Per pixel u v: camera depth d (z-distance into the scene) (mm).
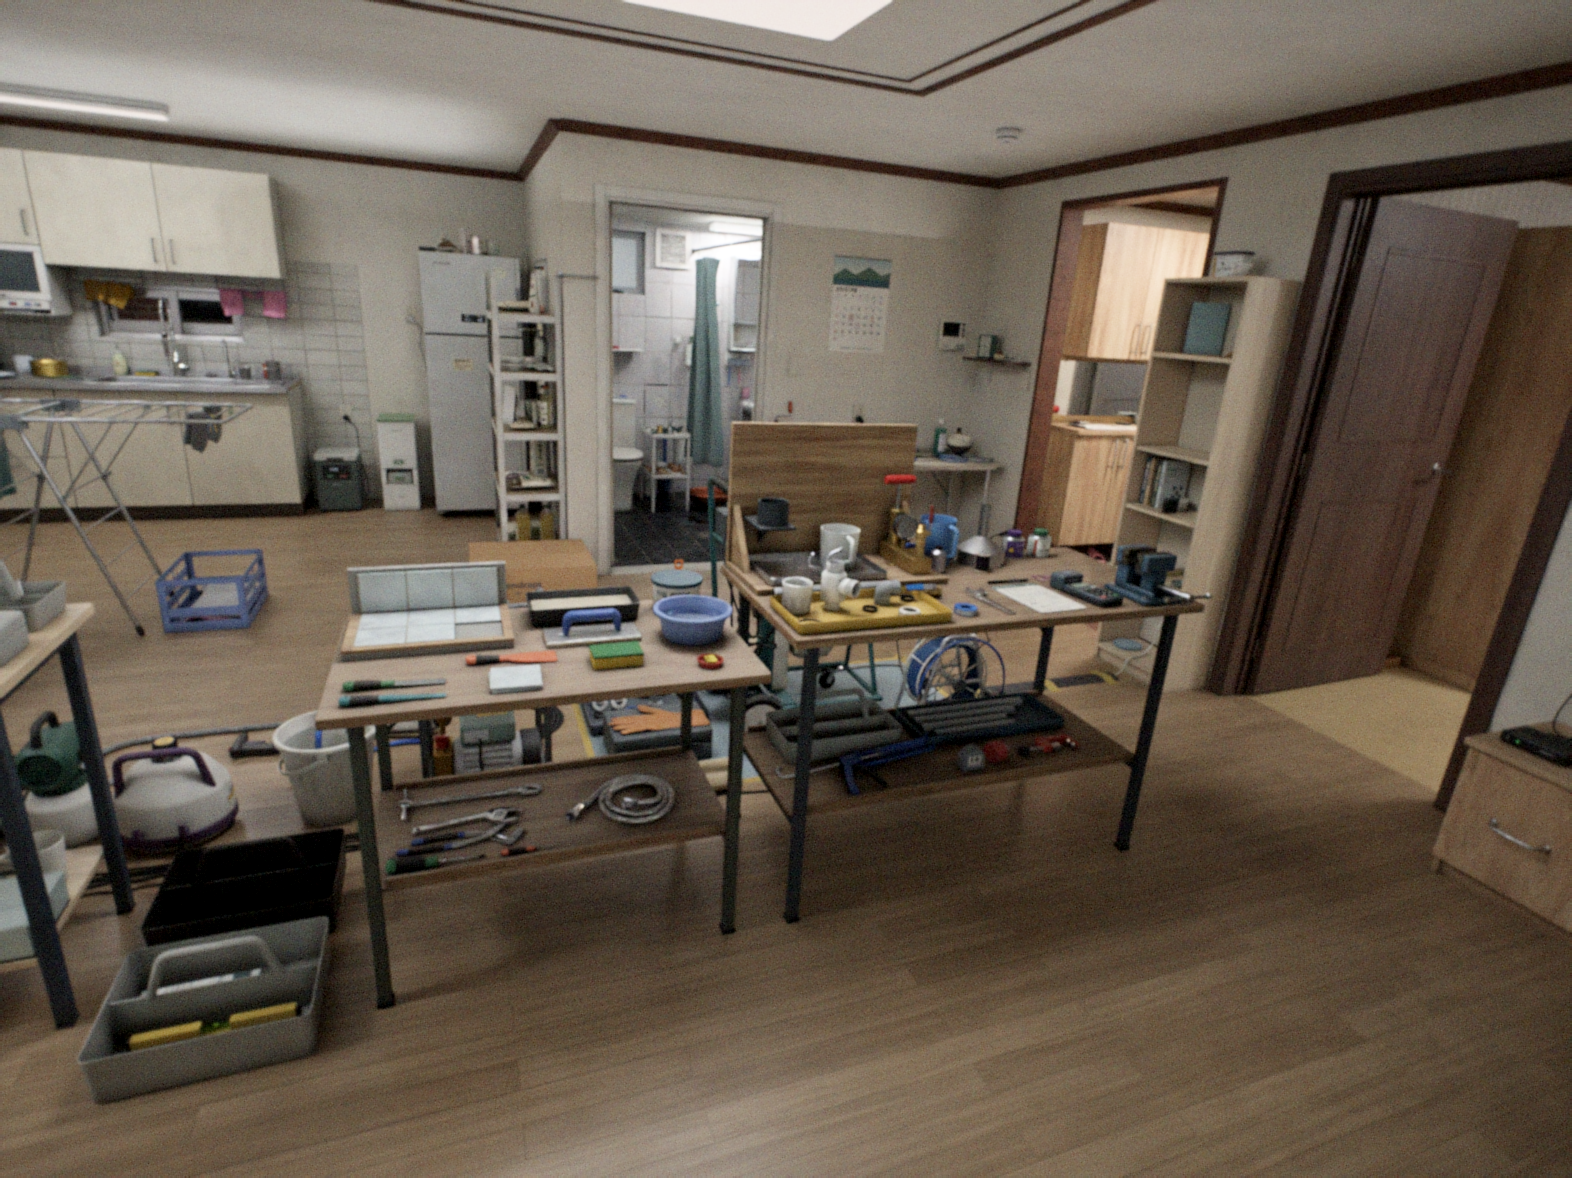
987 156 4242
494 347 4243
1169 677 3636
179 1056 1585
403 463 5800
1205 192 3690
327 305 5703
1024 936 2147
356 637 1851
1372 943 2201
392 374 5972
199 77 3614
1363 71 2585
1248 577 3507
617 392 6571
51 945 1658
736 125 3892
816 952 2049
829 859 2403
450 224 5813
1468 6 2056
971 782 2262
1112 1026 1885
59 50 3311
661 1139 1566
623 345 6477
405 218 5707
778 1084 1692
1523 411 3623
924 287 4944
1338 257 3128
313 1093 1612
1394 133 2878
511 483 4577
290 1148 1507
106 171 4840
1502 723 2678
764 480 2291
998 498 5108
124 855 2016
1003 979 2001
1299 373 3244
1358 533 3615
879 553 2475
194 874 2127
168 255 5060
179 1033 1667
